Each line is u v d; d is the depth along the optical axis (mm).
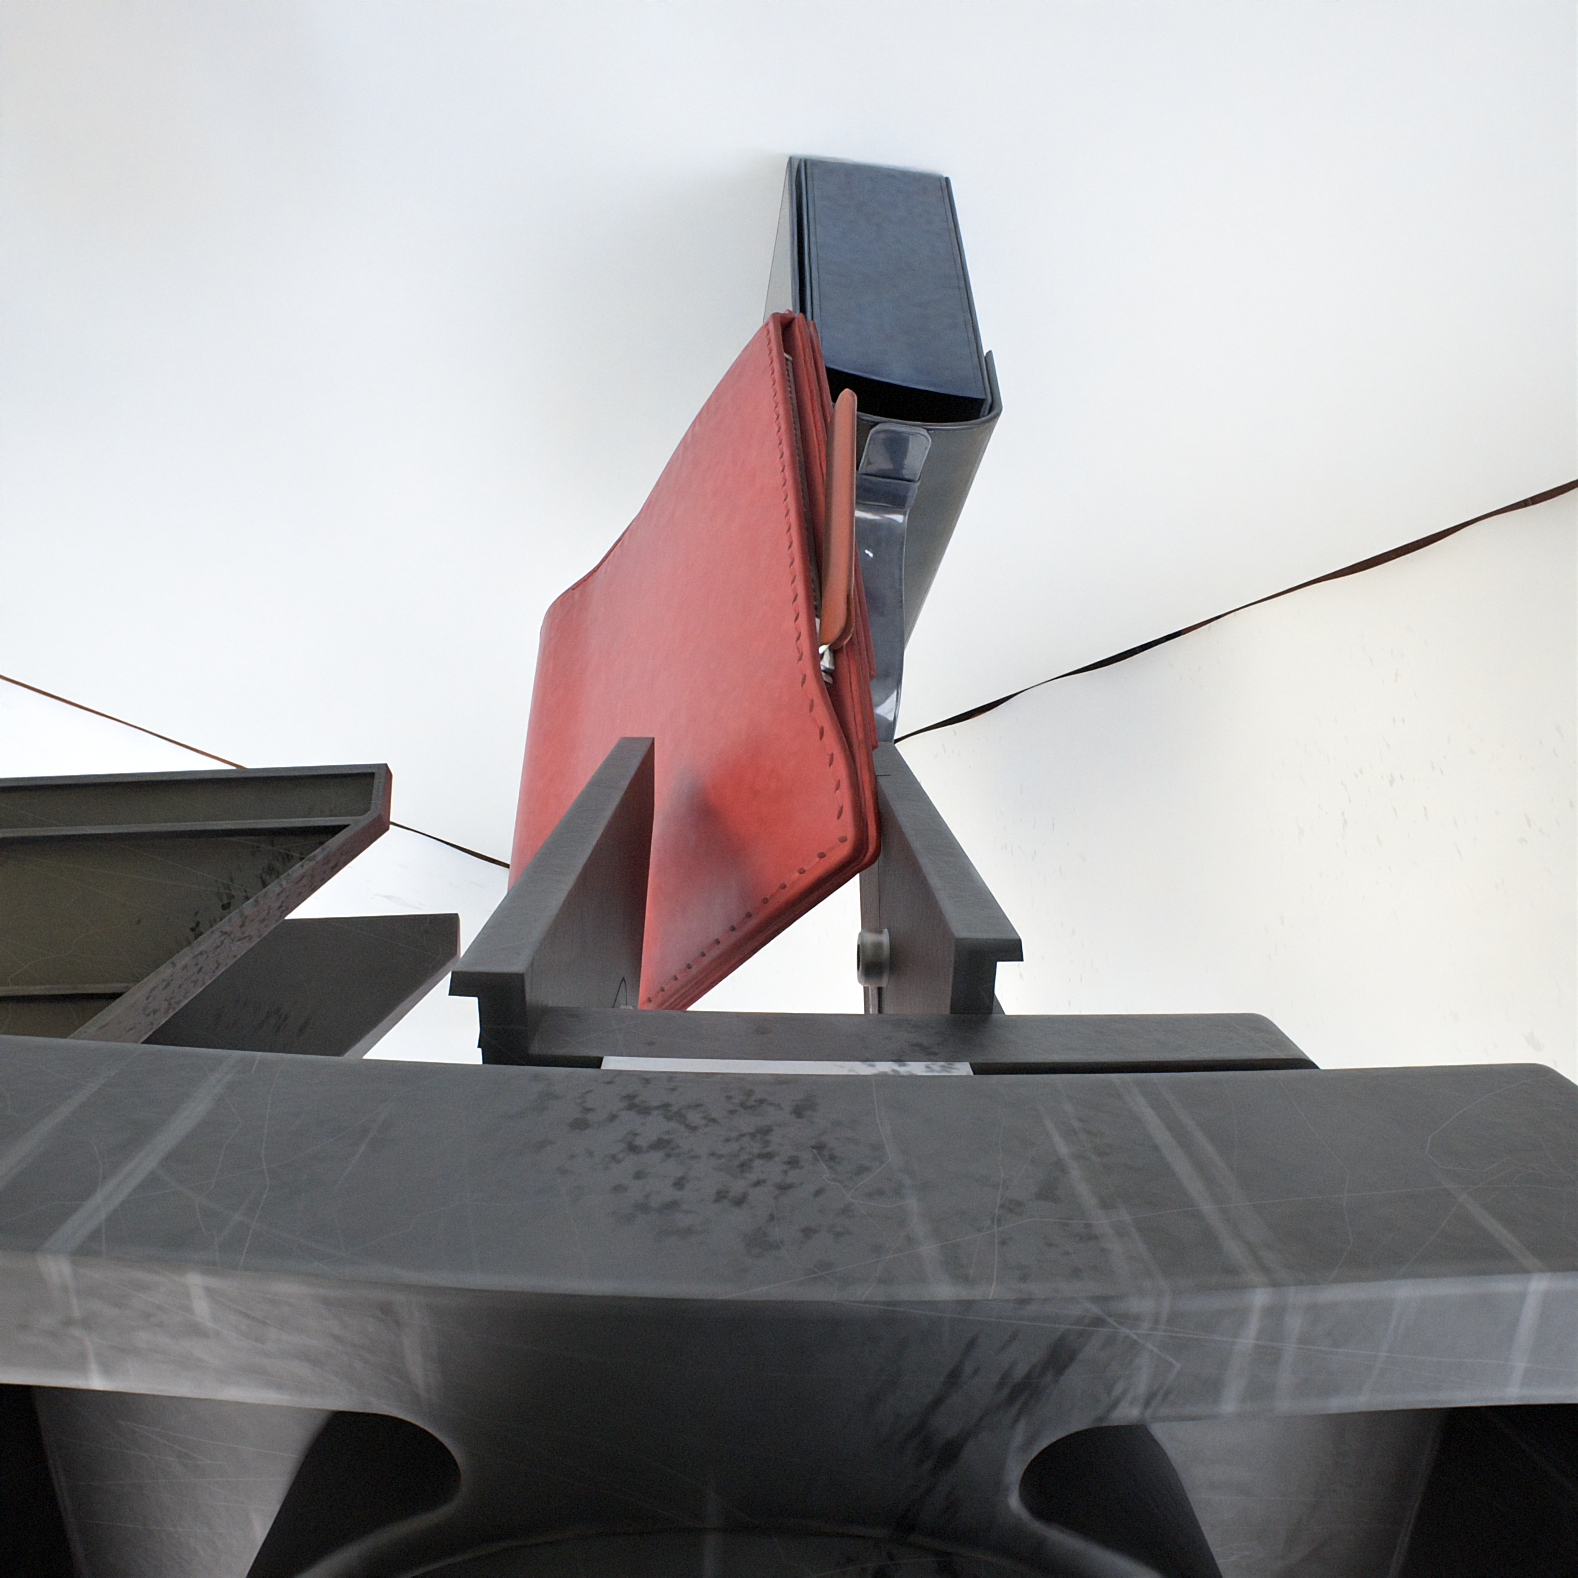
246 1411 56
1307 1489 58
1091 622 684
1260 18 336
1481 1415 54
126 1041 142
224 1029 216
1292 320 456
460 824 972
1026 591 654
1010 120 374
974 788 776
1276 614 650
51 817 154
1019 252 430
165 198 394
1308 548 608
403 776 882
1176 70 353
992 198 406
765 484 153
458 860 1025
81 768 757
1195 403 506
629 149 386
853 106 370
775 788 126
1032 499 576
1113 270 436
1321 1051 546
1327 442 527
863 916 130
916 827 97
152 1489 58
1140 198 403
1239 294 444
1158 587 648
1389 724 583
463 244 423
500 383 497
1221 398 502
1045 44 347
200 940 143
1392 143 375
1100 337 471
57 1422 56
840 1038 67
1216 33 341
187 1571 59
